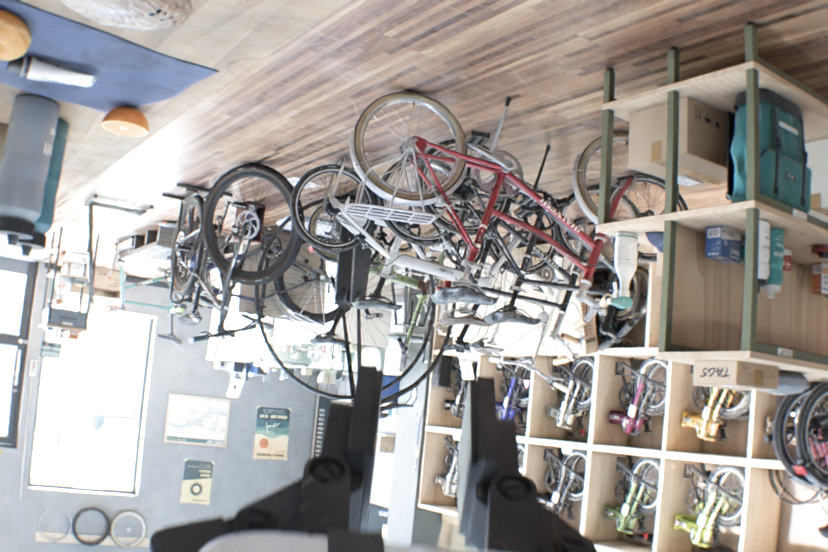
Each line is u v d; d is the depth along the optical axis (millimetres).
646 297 6086
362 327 7675
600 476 5910
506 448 237
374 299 4527
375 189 3356
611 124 3003
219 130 4247
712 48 2752
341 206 4519
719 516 5052
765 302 3003
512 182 3584
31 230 1206
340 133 4138
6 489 9610
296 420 11887
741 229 2708
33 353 9939
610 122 3000
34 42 1001
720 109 2866
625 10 2574
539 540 207
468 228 3933
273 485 11616
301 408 11944
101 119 1310
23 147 1190
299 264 6538
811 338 3180
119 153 1508
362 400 237
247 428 11468
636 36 2747
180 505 10850
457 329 7018
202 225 4947
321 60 3240
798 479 3013
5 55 949
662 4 2500
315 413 12042
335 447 231
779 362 2446
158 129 1345
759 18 2488
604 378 5986
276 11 885
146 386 10802
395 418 10367
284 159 4687
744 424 5300
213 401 11215
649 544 5764
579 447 5972
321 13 882
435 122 3848
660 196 4672
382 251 4613
